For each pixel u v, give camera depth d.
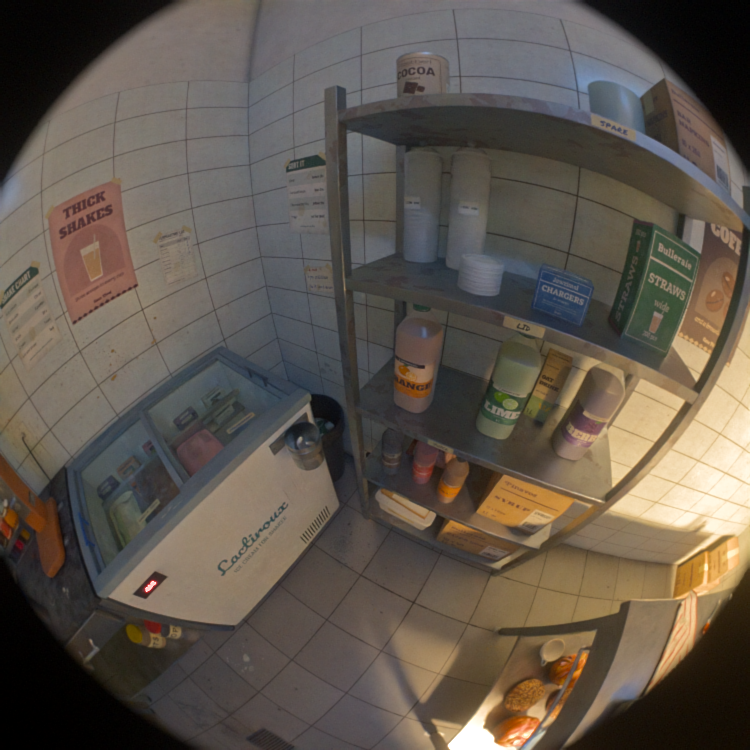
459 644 0.673
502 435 0.594
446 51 0.279
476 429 0.639
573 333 0.325
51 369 0.347
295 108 0.560
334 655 0.651
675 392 0.228
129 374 0.667
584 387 0.464
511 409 0.537
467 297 0.416
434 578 0.979
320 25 0.278
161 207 0.570
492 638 0.666
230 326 1.052
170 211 0.610
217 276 0.907
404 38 0.280
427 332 0.577
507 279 0.524
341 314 0.554
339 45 0.343
